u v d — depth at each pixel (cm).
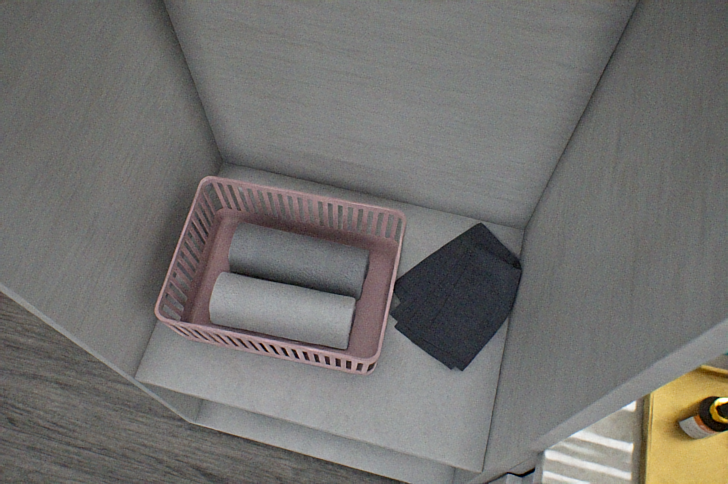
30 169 61.4
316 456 127.4
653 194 43.5
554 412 56.8
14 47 55.6
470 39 71.4
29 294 65.8
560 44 68.7
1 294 151.6
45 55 59.7
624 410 67.3
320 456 127.3
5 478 134.7
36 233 64.6
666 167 42.1
